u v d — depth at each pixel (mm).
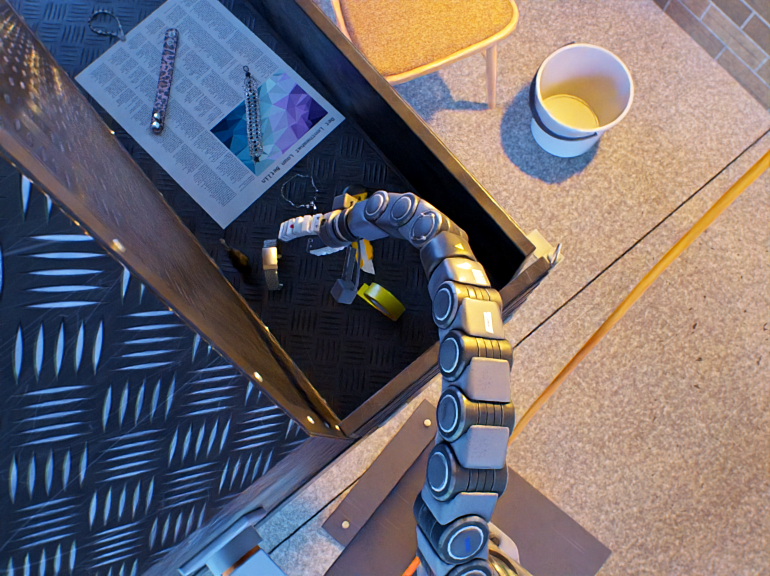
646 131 2117
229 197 1168
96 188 452
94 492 419
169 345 378
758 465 1890
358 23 1681
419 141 977
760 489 1876
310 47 1114
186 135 1194
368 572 1063
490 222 957
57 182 312
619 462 1895
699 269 2017
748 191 2070
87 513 428
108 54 1231
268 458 518
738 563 1833
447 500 619
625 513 1865
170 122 1200
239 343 566
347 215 874
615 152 2102
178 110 1205
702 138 2110
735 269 2016
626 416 1923
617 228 2047
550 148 2060
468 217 1024
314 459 787
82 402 365
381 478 1878
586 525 1859
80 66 1227
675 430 1913
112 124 1200
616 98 1975
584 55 1949
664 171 2087
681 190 2073
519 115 2132
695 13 2103
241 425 469
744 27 1984
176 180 1175
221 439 465
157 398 400
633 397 1935
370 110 1073
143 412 400
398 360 1104
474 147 2109
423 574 1019
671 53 2177
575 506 1870
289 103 1206
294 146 1188
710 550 1841
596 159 2097
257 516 757
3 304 299
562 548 1069
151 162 1184
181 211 1163
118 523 454
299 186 1171
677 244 546
